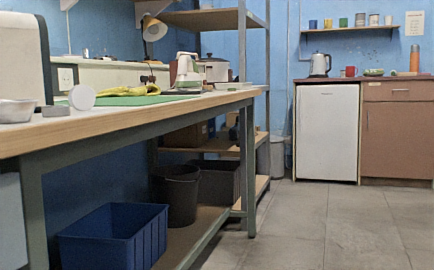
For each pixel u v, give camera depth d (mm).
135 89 1431
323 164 3404
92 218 1690
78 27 1788
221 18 2538
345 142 3327
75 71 1443
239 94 1714
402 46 3595
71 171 1759
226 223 2552
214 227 2027
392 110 3196
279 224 2517
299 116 3401
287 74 3893
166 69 2208
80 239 1426
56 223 1674
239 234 2370
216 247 2198
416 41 3558
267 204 2912
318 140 3386
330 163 3386
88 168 1876
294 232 2386
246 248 2177
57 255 1684
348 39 3712
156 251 1651
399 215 2645
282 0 3826
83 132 661
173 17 2456
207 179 2506
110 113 740
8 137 512
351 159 3334
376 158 3283
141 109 853
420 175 3208
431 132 3140
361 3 3638
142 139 947
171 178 1956
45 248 633
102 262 1432
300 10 3775
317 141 3389
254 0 3899
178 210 2000
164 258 1692
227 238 2315
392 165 3256
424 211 2708
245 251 2141
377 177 3360
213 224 2052
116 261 1418
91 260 1442
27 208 595
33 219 607
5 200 525
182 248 1785
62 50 1688
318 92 3329
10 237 534
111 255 1418
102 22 1967
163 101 1042
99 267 1439
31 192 602
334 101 3304
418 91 3126
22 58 721
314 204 2897
